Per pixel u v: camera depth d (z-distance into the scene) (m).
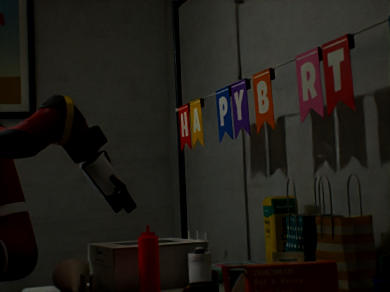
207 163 2.956
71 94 3.325
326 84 1.500
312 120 2.101
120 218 3.340
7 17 3.256
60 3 3.353
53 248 3.228
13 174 2.140
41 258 3.207
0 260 1.945
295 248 1.886
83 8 3.386
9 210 2.093
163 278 2.098
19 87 3.241
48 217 3.234
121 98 3.401
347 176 1.921
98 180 1.911
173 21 2.529
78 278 2.074
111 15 3.427
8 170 2.131
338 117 1.962
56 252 3.230
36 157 3.244
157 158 3.428
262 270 1.282
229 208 2.730
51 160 3.265
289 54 2.237
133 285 2.062
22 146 1.787
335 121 1.977
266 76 1.776
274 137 2.347
